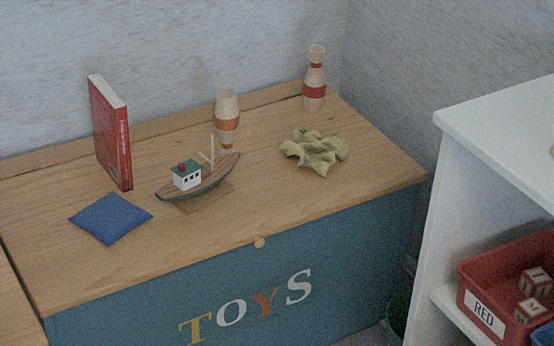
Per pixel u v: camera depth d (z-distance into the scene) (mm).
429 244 1405
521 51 1586
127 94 1851
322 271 1809
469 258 1426
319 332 1930
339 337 1983
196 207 1647
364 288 1924
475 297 1392
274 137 1855
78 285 1487
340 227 1757
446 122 1251
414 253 2090
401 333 1971
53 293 1471
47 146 1822
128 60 1805
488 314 1376
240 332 1781
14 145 1780
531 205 1497
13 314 1382
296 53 2032
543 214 1534
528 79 1591
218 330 1739
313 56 1848
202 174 1652
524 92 1316
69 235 1586
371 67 2019
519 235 1533
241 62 1962
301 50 2035
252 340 1818
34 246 1560
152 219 1629
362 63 2047
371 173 1766
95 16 1710
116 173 1681
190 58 1883
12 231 1590
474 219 1431
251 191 1706
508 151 1193
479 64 1693
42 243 1567
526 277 1458
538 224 1545
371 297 1959
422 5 1793
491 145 1203
